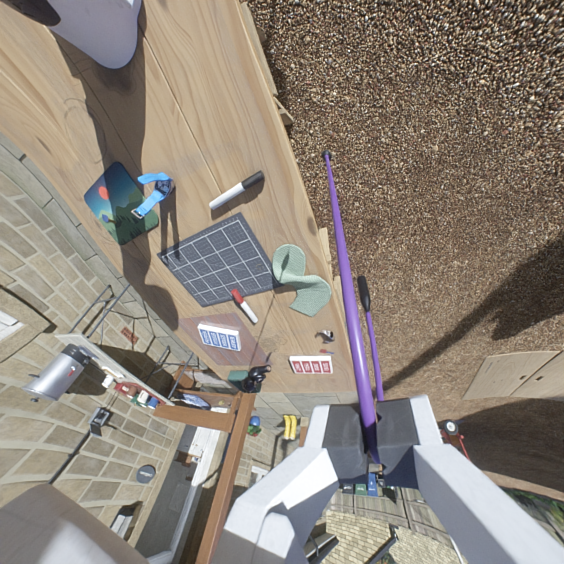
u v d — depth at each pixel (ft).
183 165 1.338
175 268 1.937
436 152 2.910
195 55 0.927
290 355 2.542
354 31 2.213
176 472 10.908
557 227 3.140
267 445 14.180
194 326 2.505
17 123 1.285
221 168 1.319
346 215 3.896
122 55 0.923
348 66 2.474
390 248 4.128
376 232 3.999
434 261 4.124
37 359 4.421
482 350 5.603
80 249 5.791
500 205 3.120
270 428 14.348
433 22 2.056
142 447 6.316
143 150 1.301
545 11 1.988
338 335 2.156
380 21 2.119
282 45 2.436
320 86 2.708
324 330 2.107
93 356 4.816
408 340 5.773
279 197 1.382
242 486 10.456
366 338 5.989
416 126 2.769
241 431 5.748
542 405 7.252
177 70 0.980
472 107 2.428
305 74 2.632
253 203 1.437
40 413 4.276
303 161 3.440
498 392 7.071
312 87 2.726
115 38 0.850
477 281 4.190
